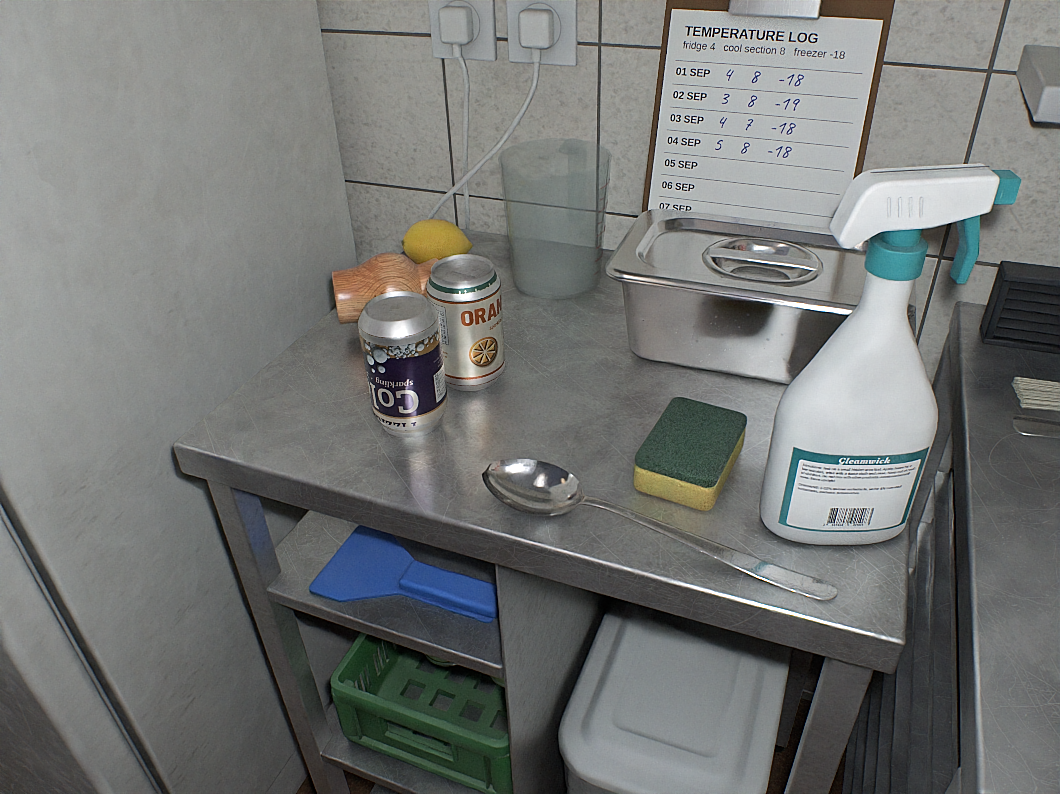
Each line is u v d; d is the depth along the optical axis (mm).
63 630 795
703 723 920
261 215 949
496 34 937
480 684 1059
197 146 835
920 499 978
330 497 654
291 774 1264
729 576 559
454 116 1016
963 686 506
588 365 784
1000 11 739
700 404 672
